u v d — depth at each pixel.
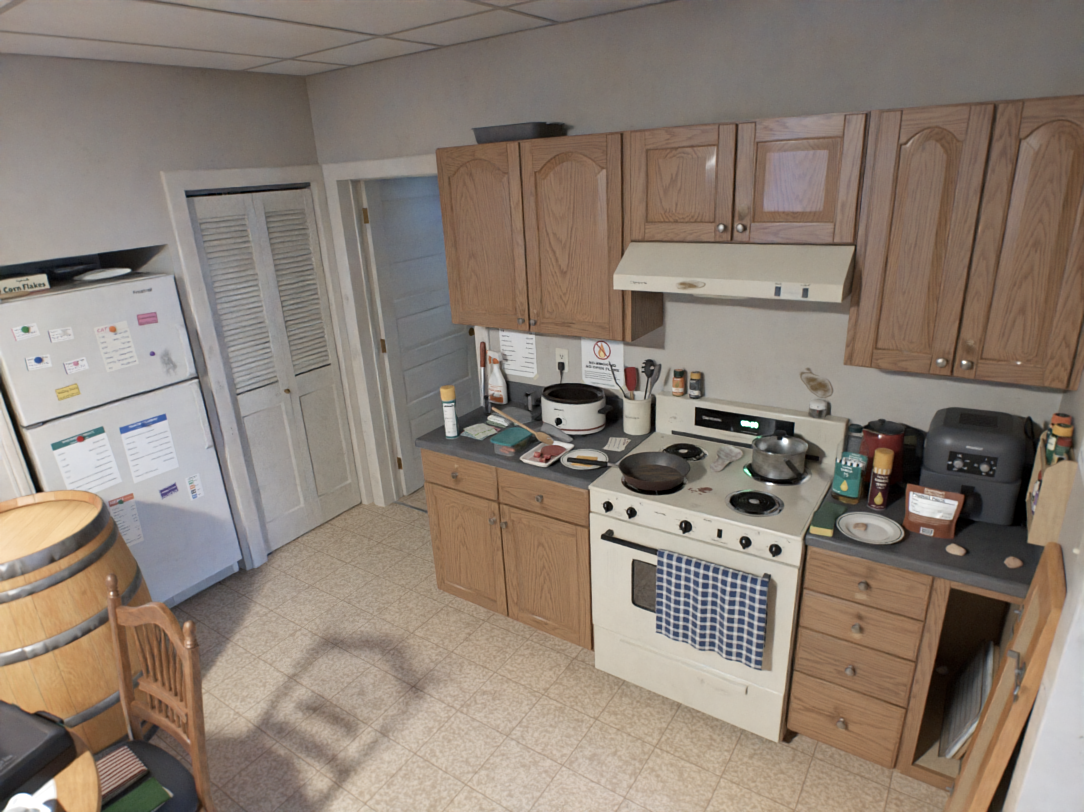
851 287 2.029
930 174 1.796
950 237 1.816
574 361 3.071
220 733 2.566
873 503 2.124
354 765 2.393
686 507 2.216
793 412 2.513
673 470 2.453
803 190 1.994
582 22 2.533
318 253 3.756
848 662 2.085
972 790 1.648
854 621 2.028
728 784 2.231
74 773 1.504
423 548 3.780
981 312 1.830
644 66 2.454
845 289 1.946
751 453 2.589
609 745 2.415
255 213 3.399
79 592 2.208
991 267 1.783
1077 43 1.761
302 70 3.289
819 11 2.082
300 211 3.618
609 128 2.610
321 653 2.980
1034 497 1.785
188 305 3.153
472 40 2.808
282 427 3.753
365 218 3.771
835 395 2.443
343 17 2.281
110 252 3.384
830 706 2.173
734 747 2.372
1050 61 1.806
